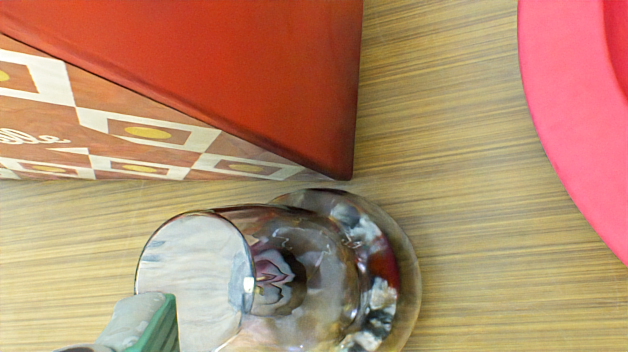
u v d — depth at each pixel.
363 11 0.291
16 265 0.354
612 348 0.225
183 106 0.167
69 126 0.201
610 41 0.177
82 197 0.343
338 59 0.262
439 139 0.265
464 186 0.257
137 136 0.210
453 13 0.273
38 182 0.359
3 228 0.364
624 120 0.158
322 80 0.247
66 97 0.165
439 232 0.258
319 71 0.244
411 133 0.271
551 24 0.177
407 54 0.278
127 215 0.328
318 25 0.243
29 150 0.255
